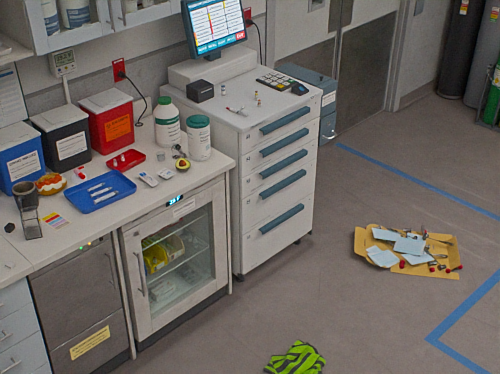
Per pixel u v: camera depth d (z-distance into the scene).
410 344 3.214
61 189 2.742
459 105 5.319
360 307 3.423
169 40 3.255
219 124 3.040
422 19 4.940
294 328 3.303
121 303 2.888
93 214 2.625
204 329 3.302
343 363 3.117
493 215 4.082
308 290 3.531
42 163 2.770
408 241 3.775
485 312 3.393
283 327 3.309
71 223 2.577
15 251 2.438
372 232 3.901
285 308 3.420
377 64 4.882
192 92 3.122
